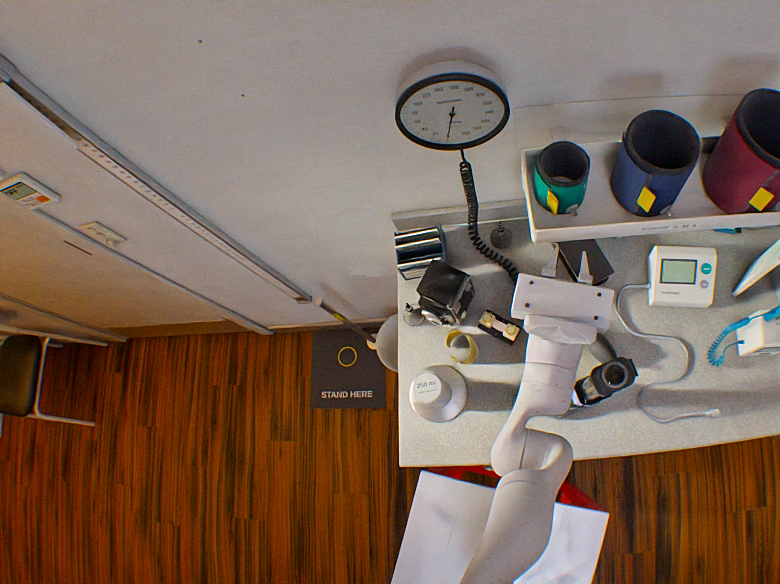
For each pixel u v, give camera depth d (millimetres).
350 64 598
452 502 959
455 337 963
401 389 955
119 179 800
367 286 1502
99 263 1265
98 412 2194
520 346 926
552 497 463
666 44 534
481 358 937
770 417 751
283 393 1978
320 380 1955
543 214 680
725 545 1365
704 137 614
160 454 2025
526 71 610
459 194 950
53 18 444
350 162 833
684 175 529
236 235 1114
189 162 802
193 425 2032
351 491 1775
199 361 2132
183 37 522
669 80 600
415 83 569
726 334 790
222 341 2135
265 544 1776
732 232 875
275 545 1766
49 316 1794
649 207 585
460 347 954
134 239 1108
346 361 1955
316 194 940
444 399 856
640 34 524
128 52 530
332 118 710
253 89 634
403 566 934
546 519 424
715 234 894
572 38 544
